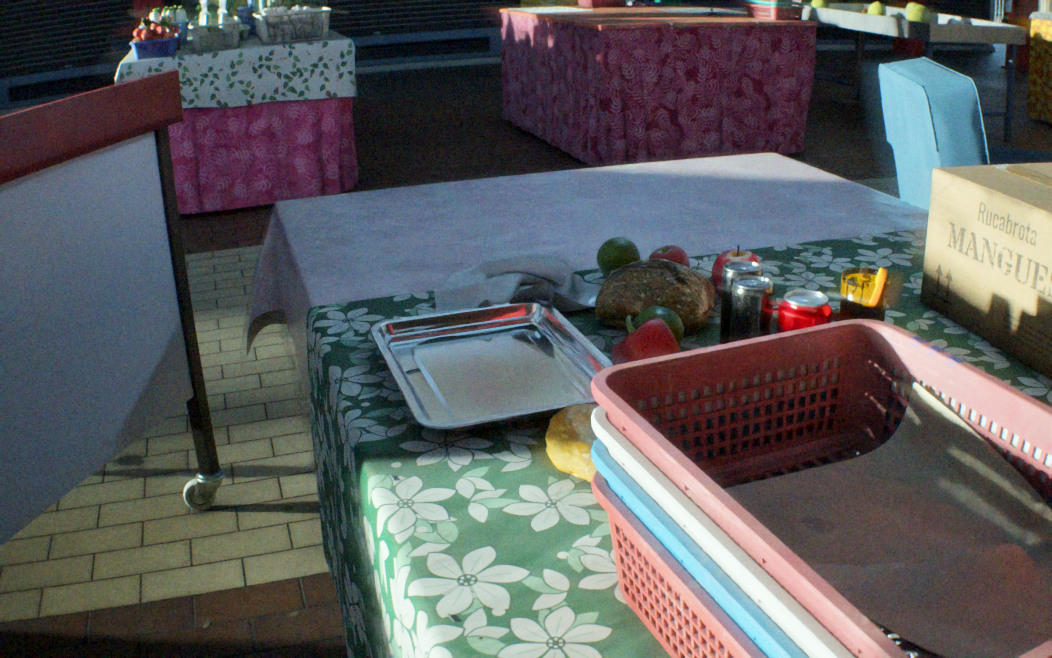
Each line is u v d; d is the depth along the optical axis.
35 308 1.788
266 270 2.274
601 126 5.894
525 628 0.809
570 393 1.225
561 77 6.337
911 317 1.444
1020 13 11.384
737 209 2.050
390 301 1.566
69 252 1.872
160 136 2.112
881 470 0.845
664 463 0.672
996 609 0.645
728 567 0.607
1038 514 0.704
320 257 1.805
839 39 13.119
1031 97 7.891
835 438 0.903
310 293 1.620
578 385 1.255
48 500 1.851
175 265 2.221
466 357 1.339
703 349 0.834
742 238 1.852
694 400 0.835
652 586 0.760
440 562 0.901
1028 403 0.716
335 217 2.068
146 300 2.137
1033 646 0.607
